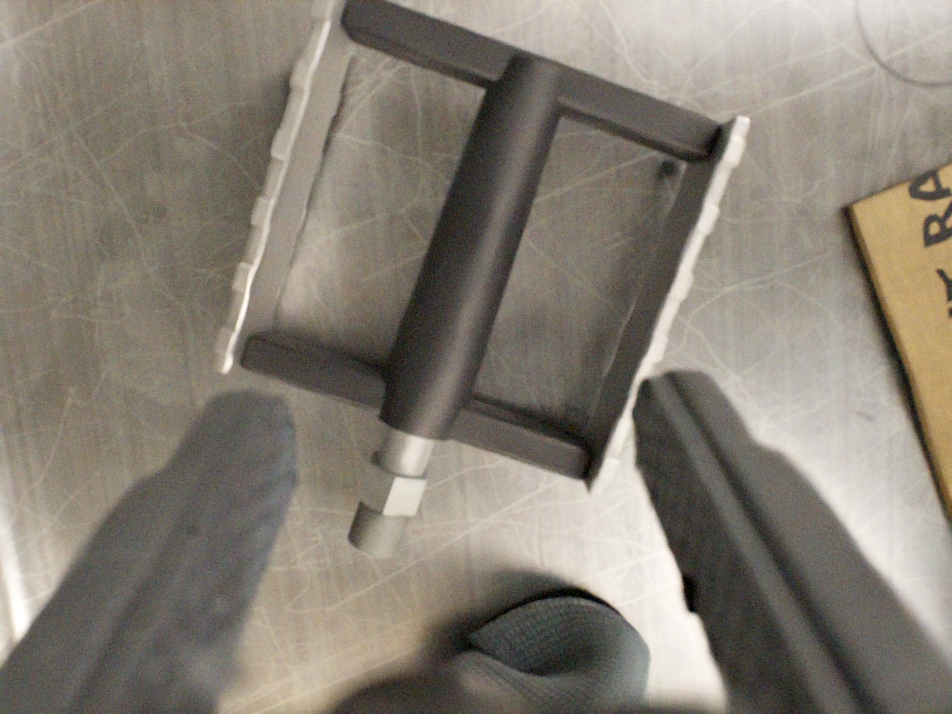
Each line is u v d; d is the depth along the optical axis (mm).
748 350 175
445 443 178
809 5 164
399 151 168
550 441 156
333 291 173
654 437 90
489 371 176
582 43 165
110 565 62
